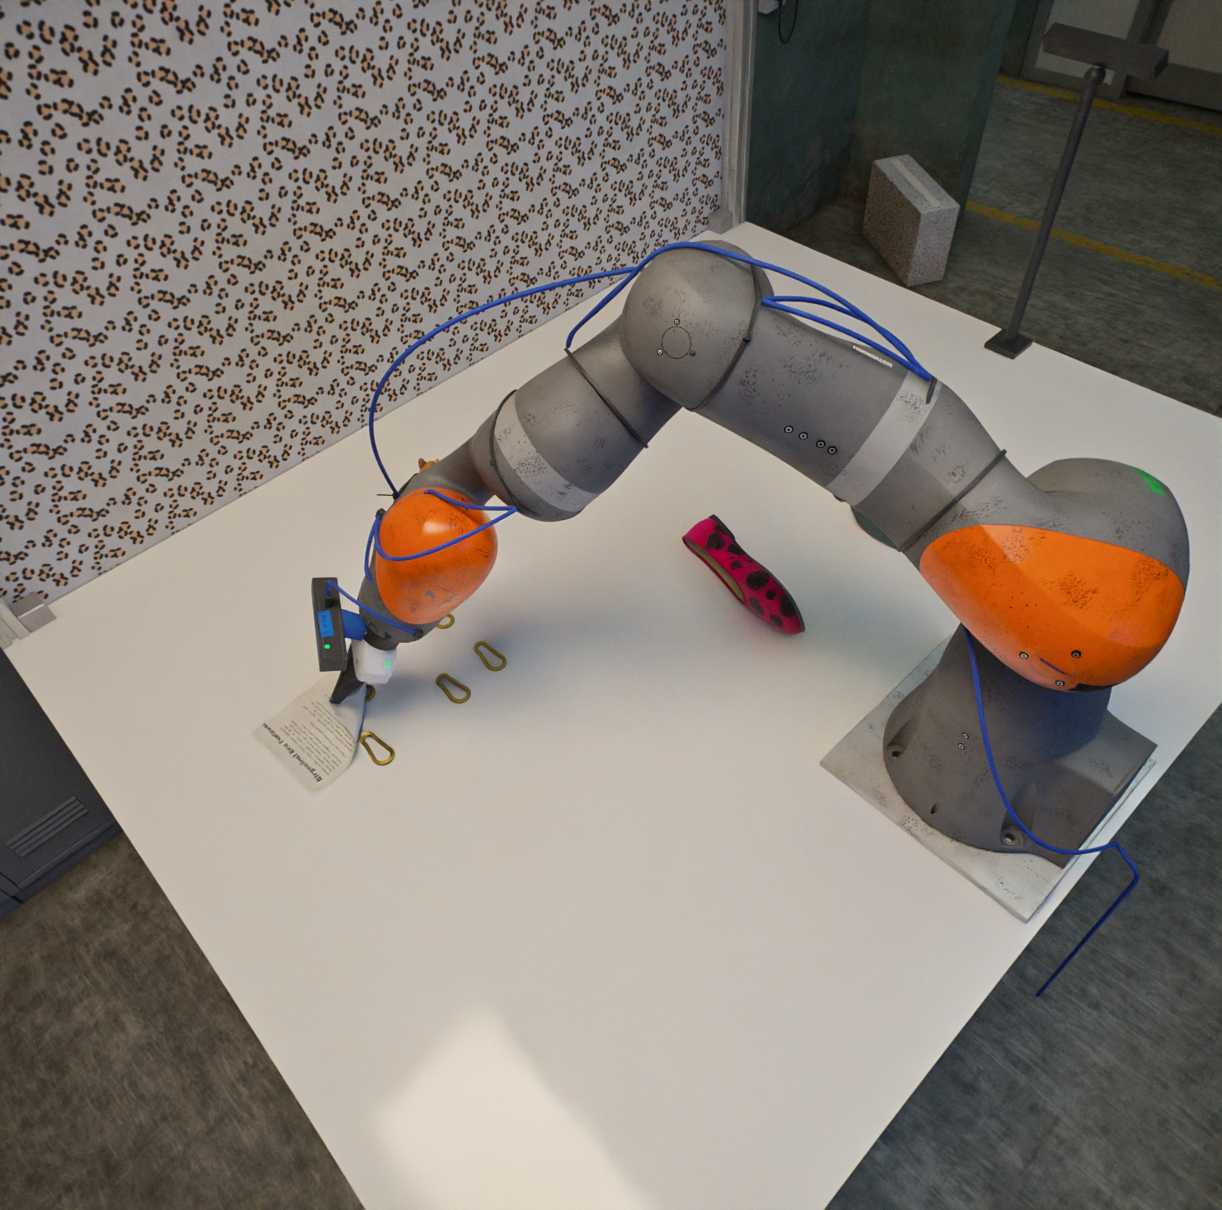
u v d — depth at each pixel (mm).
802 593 1362
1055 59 3940
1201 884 1788
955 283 3119
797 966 1024
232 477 1546
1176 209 3304
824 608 1341
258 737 1262
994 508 797
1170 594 796
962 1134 1552
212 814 1194
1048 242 3234
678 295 773
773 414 806
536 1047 989
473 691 1288
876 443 816
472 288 1678
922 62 3071
